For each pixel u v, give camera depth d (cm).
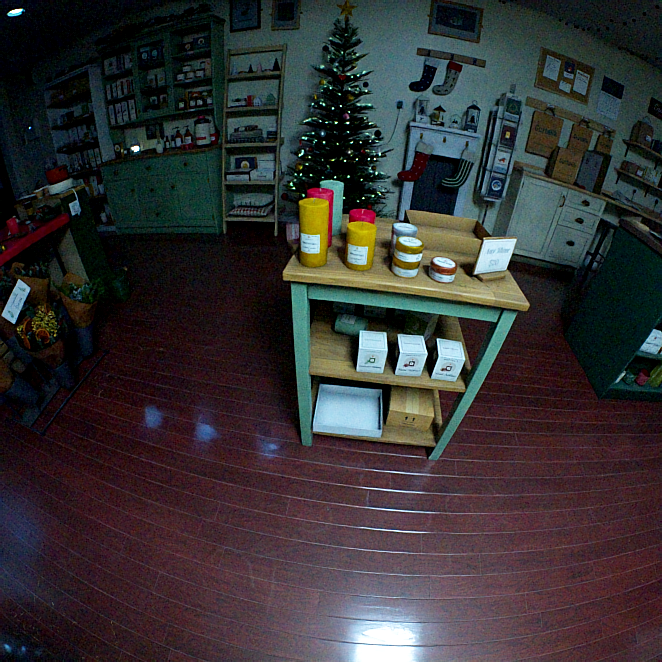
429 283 68.9
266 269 232.3
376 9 172.6
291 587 80.5
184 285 211.9
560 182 213.8
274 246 265.2
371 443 125.0
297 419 132.4
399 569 86.2
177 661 56.2
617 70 154.2
